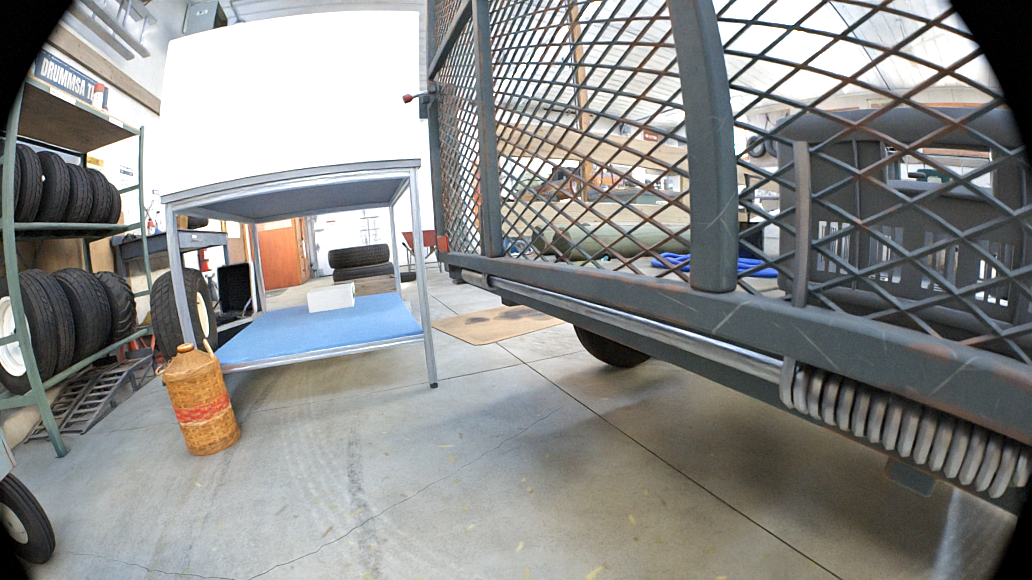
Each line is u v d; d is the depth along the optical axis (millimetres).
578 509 686
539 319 2253
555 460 863
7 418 518
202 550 494
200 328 1242
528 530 639
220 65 754
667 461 807
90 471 607
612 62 5226
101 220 1090
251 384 1389
